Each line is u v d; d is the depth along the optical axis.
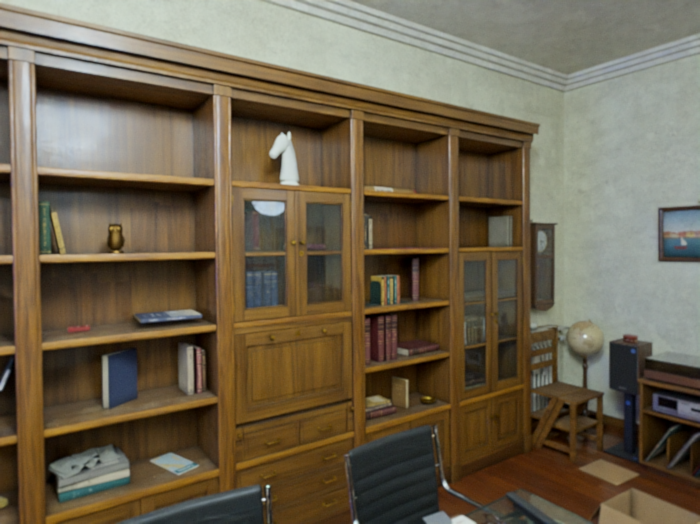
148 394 2.396
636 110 4.053
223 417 2.349
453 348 3.259
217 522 1.527
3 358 2.129
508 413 3.634
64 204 2.253
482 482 3.280
